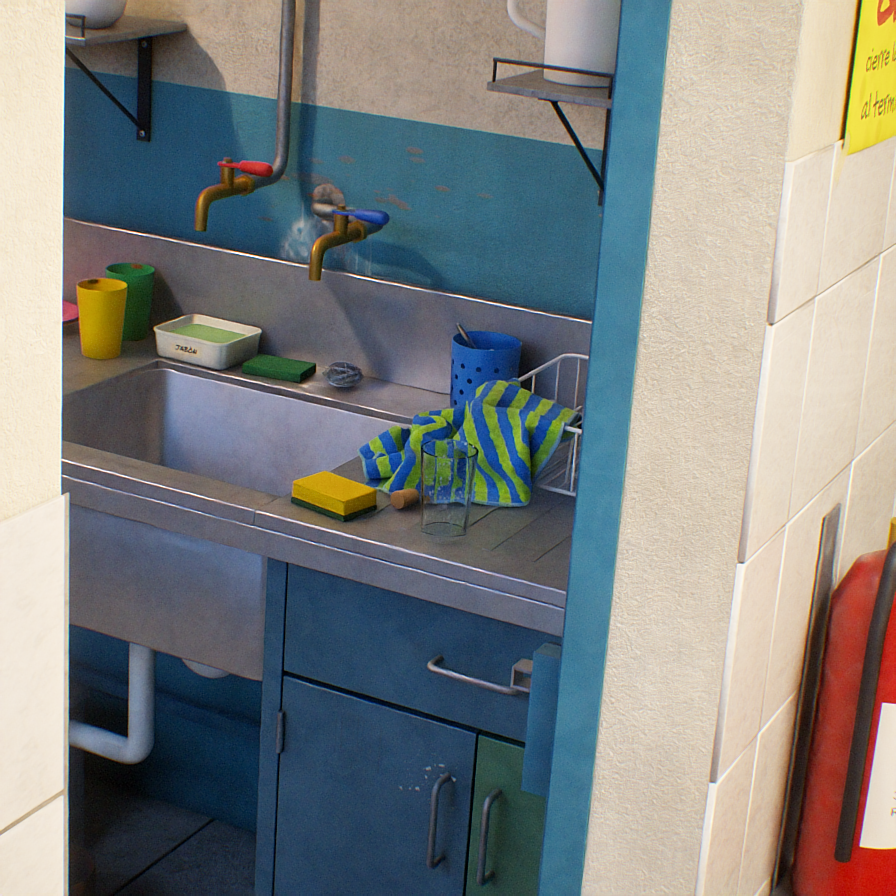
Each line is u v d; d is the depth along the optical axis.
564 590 2.406
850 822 1.844
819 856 1.894
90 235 3.359
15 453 0.740
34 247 0.725
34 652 0.772
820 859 1.894
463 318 3.060
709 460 1.631
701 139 1.563
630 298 1.624
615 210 1.610
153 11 3.211
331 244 2.896
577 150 2.923
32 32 0.698
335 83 3.086
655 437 1.649
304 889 2.741
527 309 3.005
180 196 3.279
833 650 1.846
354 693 2.626
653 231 1.602
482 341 3.024
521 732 2.504
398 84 3.035
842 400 1.818
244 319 3.254
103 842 3.492
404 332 3.116
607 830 1.770
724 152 1.557
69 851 3.176
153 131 3.271
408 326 3.110
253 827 3.557
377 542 2.516
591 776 1.760
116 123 3.303
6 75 0.691
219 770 3.560
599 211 2.931
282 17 3.054
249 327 3.235
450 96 2.998
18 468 0.744
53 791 0.803
